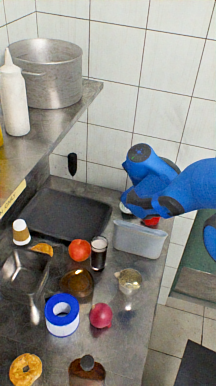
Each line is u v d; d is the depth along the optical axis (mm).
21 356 926
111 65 1188
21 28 1076
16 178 722
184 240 1659
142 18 1062
